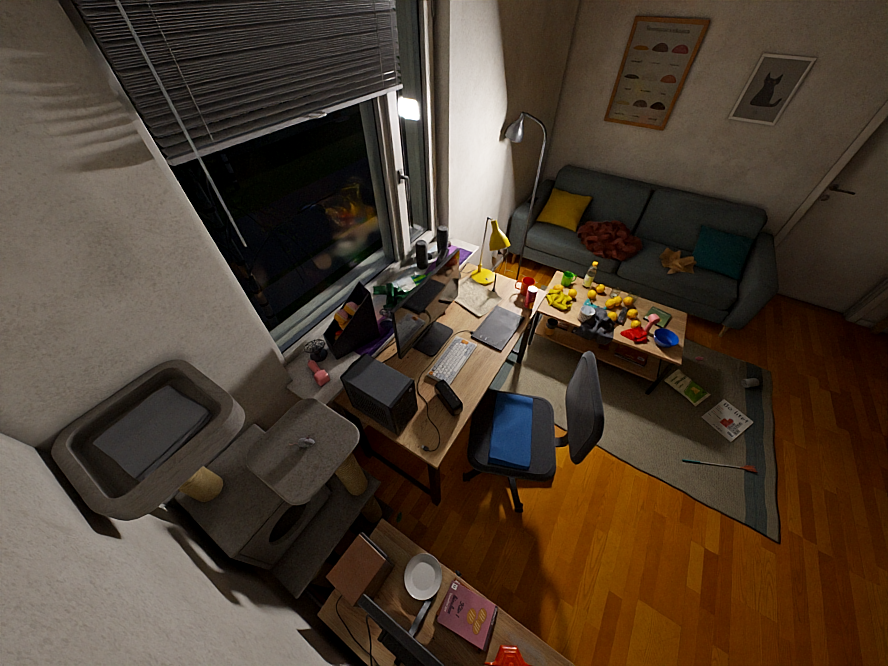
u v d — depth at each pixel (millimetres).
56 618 424
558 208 3113
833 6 1959
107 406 868
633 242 2830
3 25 538
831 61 2090
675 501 1912
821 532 1798
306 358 1567
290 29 878
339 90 1083
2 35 541
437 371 1637
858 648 1480
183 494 1164
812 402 2348
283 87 930
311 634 1123
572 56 2785
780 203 2660
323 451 1091
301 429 1144
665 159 2889
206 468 1134
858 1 1902
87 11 588
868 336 2775
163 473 751
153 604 609
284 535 1297
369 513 1668
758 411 2295
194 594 760
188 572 837
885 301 2681
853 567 1688
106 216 744
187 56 726
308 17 916
